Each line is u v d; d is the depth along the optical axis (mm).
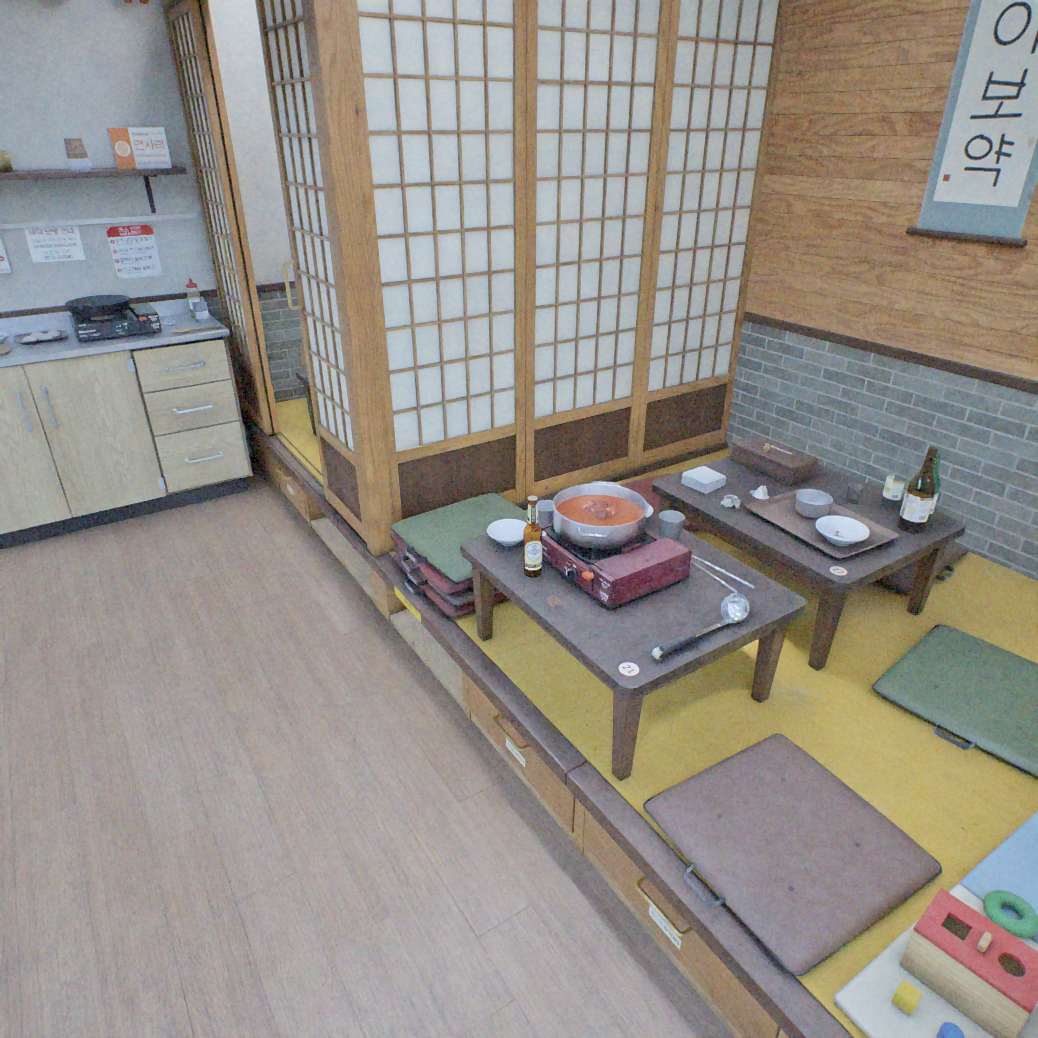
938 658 2073
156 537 3388
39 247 3290
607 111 2481
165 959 1669
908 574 2461
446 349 2509
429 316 2426
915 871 1484
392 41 2025
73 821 2002
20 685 2491
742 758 1749
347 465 2698
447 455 2682
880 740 1852
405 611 2802
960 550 2608
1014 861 1524
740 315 3230
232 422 3587
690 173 2773
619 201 2657
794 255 2991
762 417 3346
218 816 2015
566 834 1960
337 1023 1549
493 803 2051
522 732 1919
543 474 2977
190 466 3559
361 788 2098
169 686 2485
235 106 3489
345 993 1602
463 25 2120
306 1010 1572
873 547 2053
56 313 3389
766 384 3278
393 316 2356
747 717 1926
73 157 3080
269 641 2700
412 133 2153
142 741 2262
